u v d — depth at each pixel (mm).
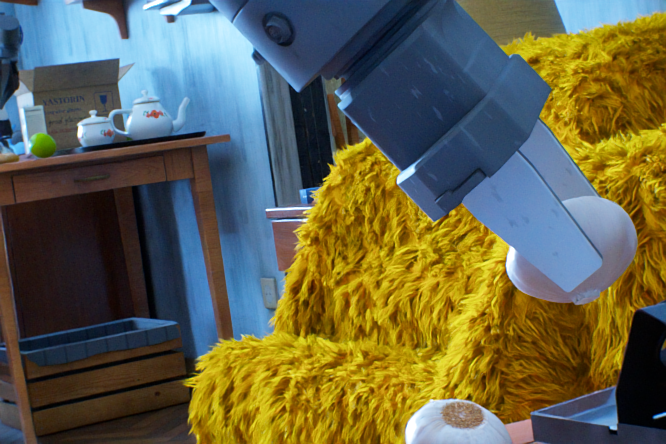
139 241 4810
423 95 599
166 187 4598
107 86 4419
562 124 1642
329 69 625
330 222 2057
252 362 1986
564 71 1729
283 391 1831
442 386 1391
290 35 607
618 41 1708
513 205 613
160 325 4186
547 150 667
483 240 1763
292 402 1844
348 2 595
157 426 3922
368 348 1852
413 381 1648
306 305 2090
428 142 604
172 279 4671
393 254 1926
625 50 1683
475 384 1326
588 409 906
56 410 4027
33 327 4640
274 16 606
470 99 596
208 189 4062
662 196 1183
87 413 4071
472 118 585
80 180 3869
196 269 4480
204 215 4056
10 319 3665
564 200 672
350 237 2017
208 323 4459
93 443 3807
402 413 1633
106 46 4886
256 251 4071
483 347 1354
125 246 4646
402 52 595
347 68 622
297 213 2728
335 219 2061
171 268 4664
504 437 808
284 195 3906
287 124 3912
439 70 595
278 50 617
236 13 621
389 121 605
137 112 4025
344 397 1728
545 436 875
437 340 1785
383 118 606
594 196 668
